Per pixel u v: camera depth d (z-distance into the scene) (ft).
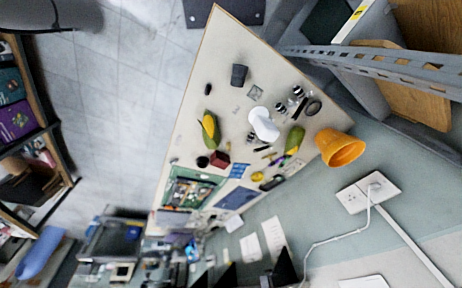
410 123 1.212
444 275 0.769
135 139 4.309
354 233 1.362
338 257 1.410
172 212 2.755
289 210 2.205
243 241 2.969
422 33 0.715
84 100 3.254
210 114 1.317
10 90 2.125
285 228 2.157
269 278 1.449
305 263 1.697
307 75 2.055
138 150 4.648
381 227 1.187
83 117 3.563
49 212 4.022
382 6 0.719
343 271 1.322
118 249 7.061
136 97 3.395
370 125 1.541
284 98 1.318
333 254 1.463
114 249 6.969
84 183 5.628
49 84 2.857
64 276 9.339
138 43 2.631
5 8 1.008
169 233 3.478
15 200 3.176
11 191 3.277
